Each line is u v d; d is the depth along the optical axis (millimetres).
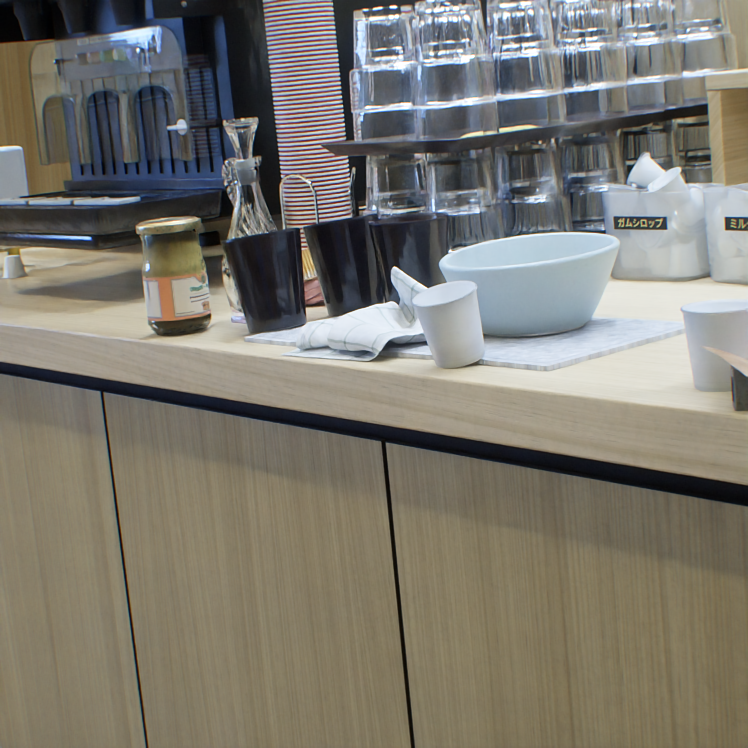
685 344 1272
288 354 1396
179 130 1858
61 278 2167
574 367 1223
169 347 1526
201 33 1883
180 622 1668
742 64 2243
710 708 1126
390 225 1483
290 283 1503
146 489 1671
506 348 1305
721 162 1801
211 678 1641
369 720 1443
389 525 1367
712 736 1129
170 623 1684
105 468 1729
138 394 1735
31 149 4079
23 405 1850
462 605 1312
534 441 1167
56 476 1820
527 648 1261
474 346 1260
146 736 1776
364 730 1451
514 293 1314
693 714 1139
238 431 1518
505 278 1308
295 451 1453
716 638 1109
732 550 1084
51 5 2086
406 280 1405
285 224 1831
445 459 1295
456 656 1331
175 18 1876
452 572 1314
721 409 1039
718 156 1803
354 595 1424
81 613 1836
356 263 1561
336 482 1414
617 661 1187
